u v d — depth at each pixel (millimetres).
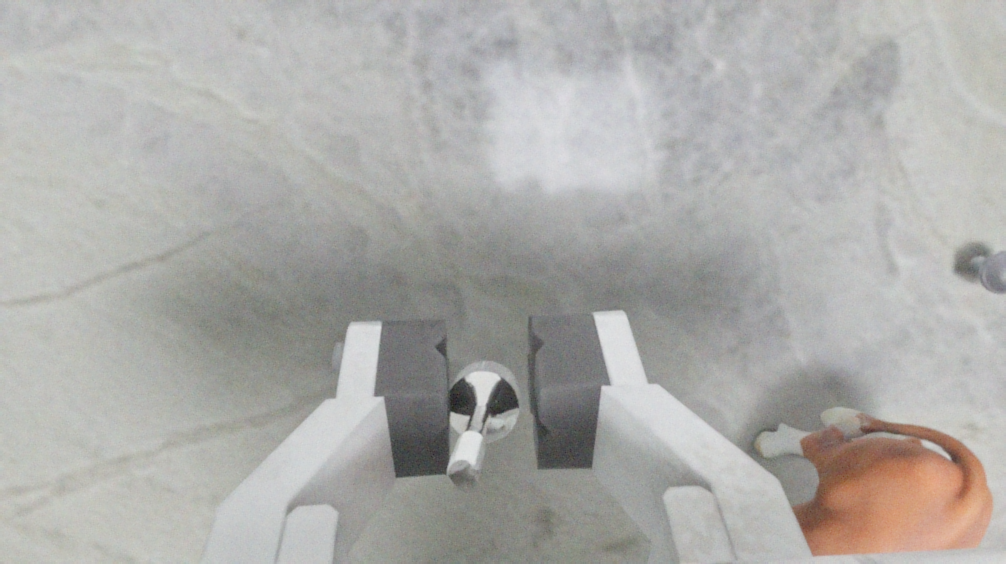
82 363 248
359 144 231
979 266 229
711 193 232
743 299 239
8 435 254
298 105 229
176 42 226
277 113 230
